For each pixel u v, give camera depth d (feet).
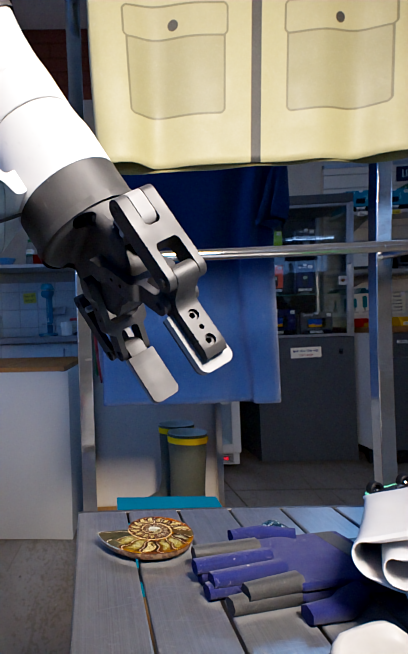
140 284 0.841
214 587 1.380
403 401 9.886
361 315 11.713
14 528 6.890
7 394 6.852
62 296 11.661
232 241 3.719
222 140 2.214
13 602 5.365
